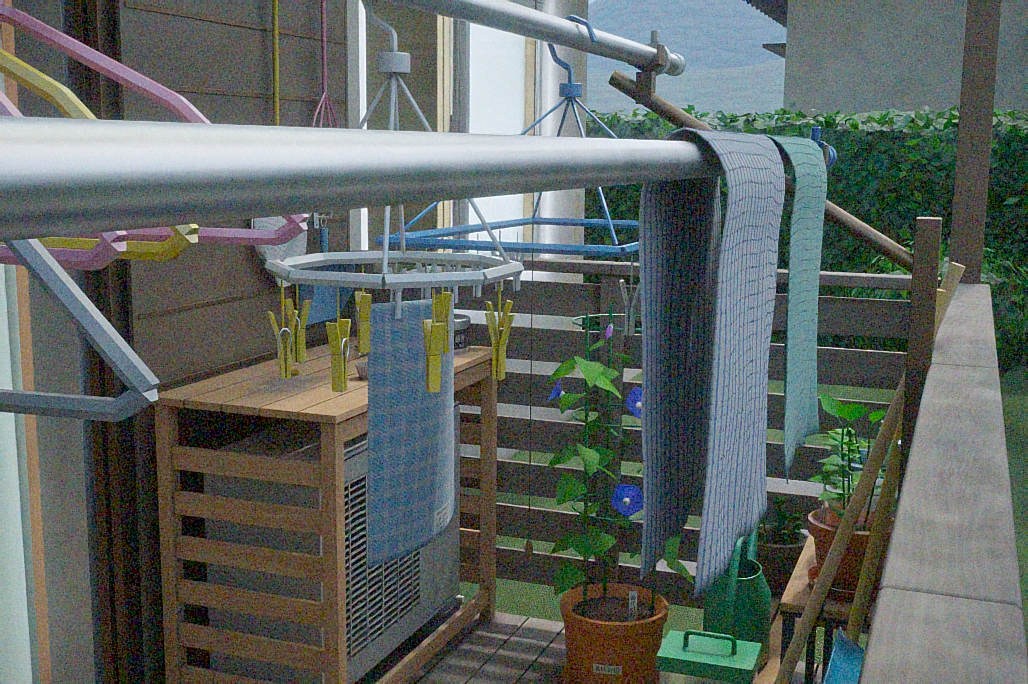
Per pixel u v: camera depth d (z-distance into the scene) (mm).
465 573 3458
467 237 4715
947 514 1011
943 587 841
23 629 2829
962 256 2803
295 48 3173
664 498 1141
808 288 1532
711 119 8444
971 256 2796
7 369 2747
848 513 2004
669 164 885
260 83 3030
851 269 8025
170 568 2718
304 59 3219
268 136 391
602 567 3333
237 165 367
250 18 2969
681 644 2362
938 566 884
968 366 1710
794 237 1411
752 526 1227
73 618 2778
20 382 2799
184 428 2832
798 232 1431
